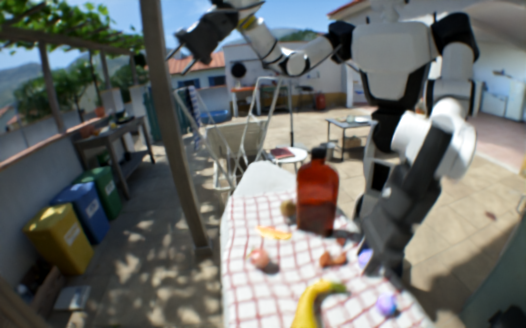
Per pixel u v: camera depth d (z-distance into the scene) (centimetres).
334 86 690.4
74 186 162.7
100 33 214.7
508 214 137.6
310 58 68.4
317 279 37.1
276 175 78.4
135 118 288.5
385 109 69.4
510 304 50.7
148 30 90.0
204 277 135.3
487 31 353.1
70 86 401.6
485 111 593.8
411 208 27.0
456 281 100.6
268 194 66.7
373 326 26.7
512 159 236.4
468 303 74.9
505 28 318.2
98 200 174.5
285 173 79.3
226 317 31.6
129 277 133.1
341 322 28.5
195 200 138.7
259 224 54.0
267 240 48.4
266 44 58.8
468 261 110.6
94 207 166.4
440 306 89.8
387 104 66.1
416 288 105.7
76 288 114.4
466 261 111.2
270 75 642.0
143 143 459.0
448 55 40.3
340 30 66.9
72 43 191.8
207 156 351.5
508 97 479.5
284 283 37.2
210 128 193.3
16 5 76.2
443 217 158.1
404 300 29.4
